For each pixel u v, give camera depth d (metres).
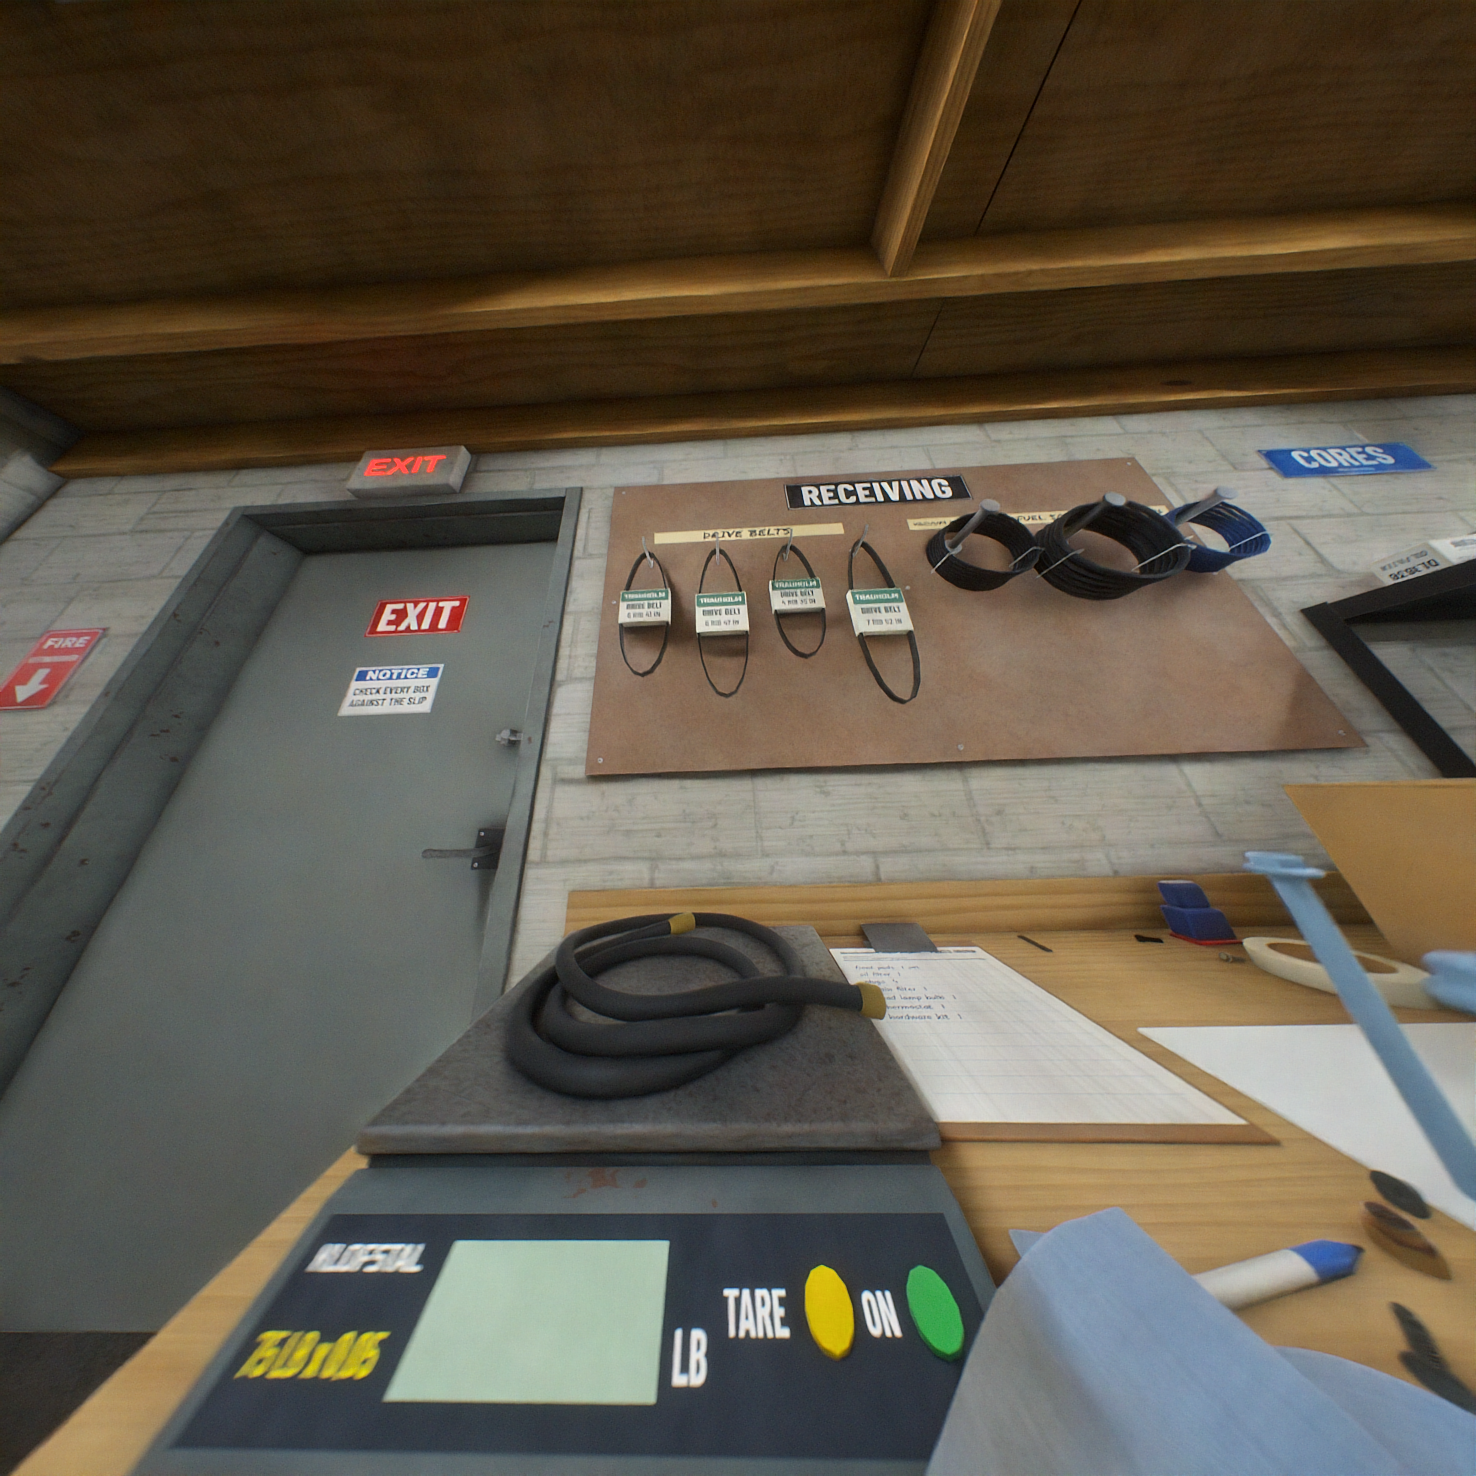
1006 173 0.740
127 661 0.833
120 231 0.775
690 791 0.667
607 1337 0.134
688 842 0.632
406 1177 0.182
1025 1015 0.350
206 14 0.565
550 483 1.040
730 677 0.735
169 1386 0.147
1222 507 0.752
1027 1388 0.121
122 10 0.560
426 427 1.113
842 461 1.025
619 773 0.664
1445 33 0.613
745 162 0.716
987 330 0.998
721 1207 0.165
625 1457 0.114
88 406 1.110
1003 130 0.691
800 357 1.046
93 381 1.045
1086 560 0.690
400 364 1.030
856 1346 0.130
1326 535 0.846
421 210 0.761
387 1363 0.131
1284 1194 0.199
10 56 0.592
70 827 0.728
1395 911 0.401
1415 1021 0.329
